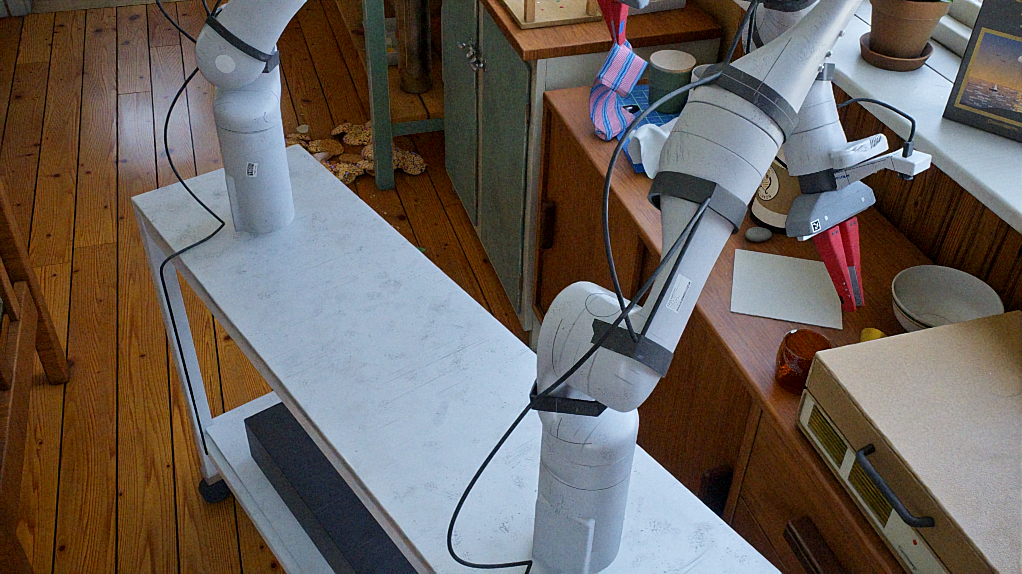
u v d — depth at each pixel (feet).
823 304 4.440
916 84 4.515
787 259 4.703
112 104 10.709
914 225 4.916
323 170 5.272
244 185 4.628
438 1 10.847
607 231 2.488
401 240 4.786
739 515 4.387
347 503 5.205
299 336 4.215
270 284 4.491
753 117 2.691
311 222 4.887
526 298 7.340
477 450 3.728
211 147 10.055
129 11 12.650
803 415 3.791
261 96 4.471
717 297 4.470
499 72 6.869
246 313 4.326
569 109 5.847
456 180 8.833
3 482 5.342
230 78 4.227
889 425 3.324
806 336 4.272
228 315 4.312
